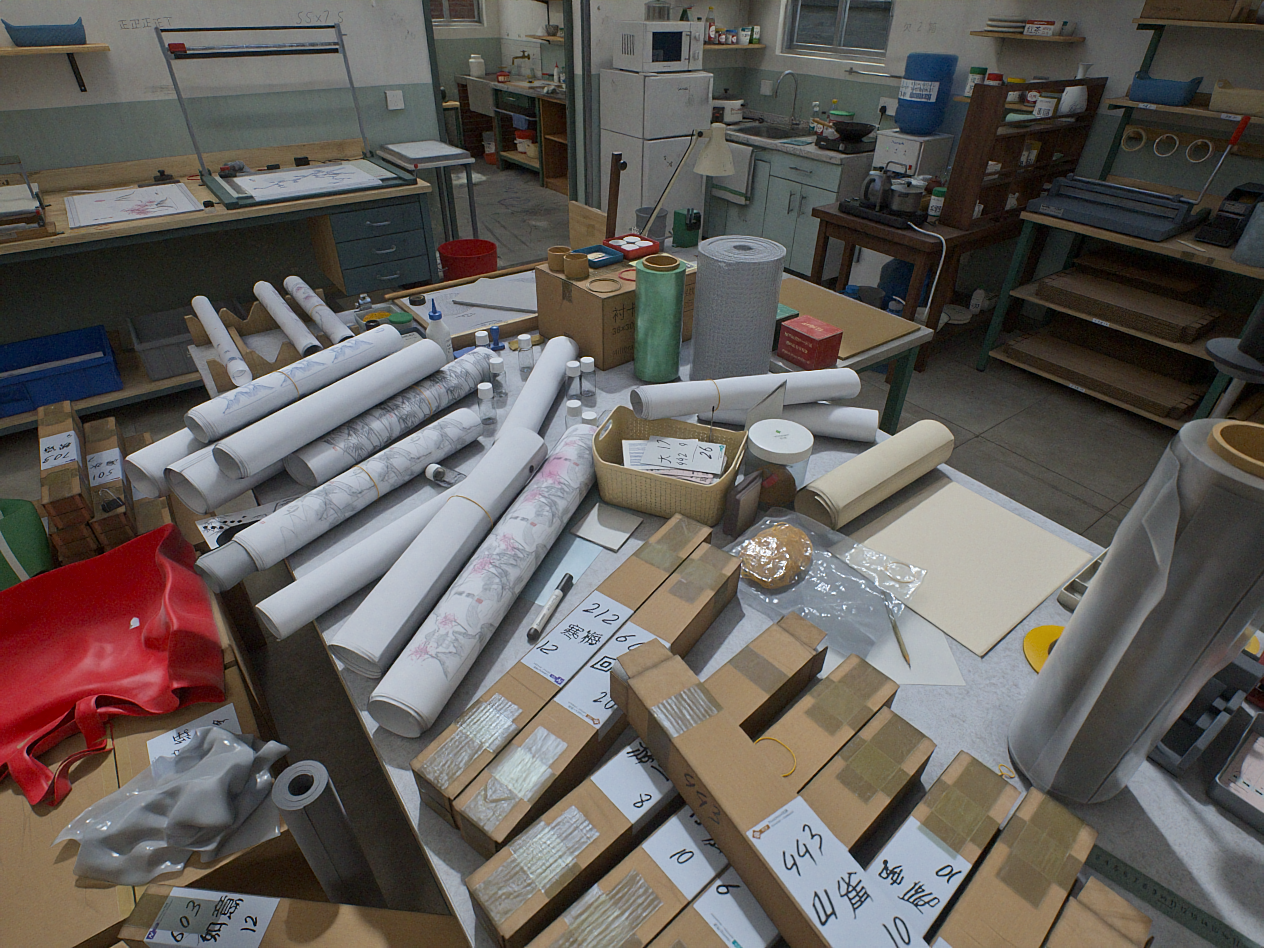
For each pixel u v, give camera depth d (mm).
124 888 1050
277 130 3405
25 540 1583
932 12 3747
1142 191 2851
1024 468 2796
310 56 3338
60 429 1716
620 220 4587
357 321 1983
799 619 984
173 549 1606
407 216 3192
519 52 7133
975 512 1313
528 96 6261
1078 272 3263
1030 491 2666
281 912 972
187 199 2863
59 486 1522
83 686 1314
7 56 2716
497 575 1044
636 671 815
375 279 3244
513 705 861
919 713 948
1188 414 2950
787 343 1778
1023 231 3109
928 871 704
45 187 2964
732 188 4540
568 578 1131
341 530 1243
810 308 2084
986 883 695
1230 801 827
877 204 3111
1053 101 3064
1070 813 757
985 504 1335
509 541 1098
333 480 1250
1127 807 840
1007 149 3059
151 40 2958
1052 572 1180
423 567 1038
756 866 652
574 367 1597
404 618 981
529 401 1508
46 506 1475
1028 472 2773
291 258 3730
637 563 1078
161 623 1415
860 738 831
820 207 3348
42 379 2682
